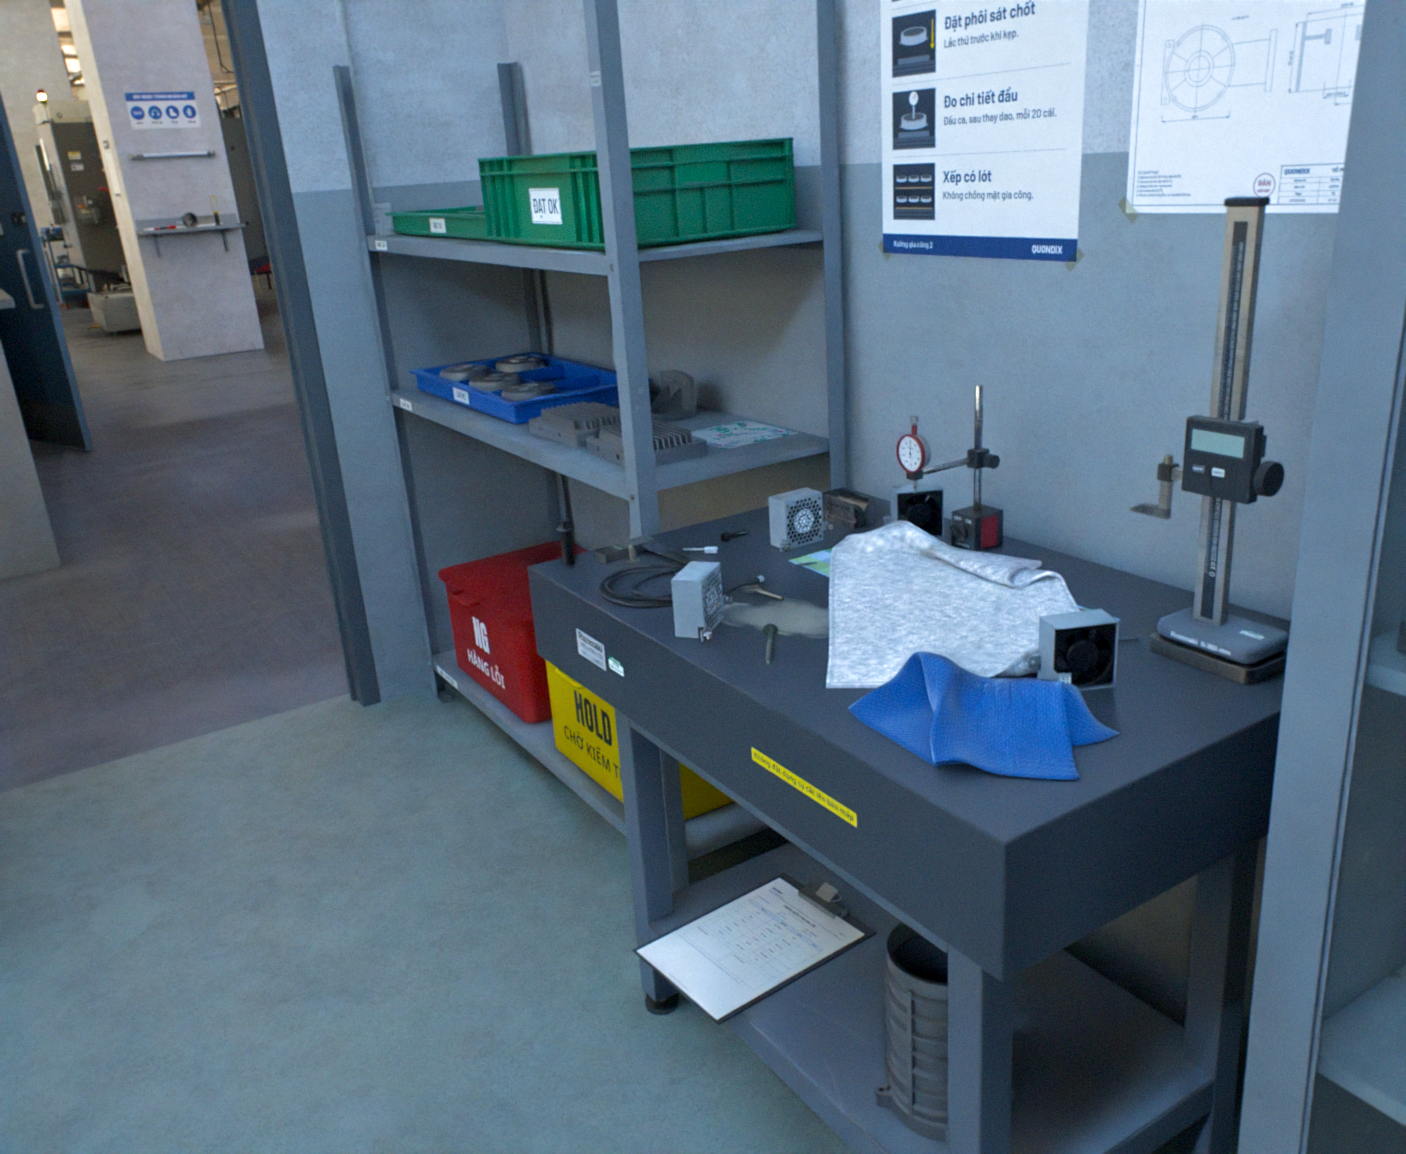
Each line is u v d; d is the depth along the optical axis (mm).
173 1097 1943
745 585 1697
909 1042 1481
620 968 2168
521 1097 1888
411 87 2954
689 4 2361
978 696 1278
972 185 1851
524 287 3184
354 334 3027
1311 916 1096
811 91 2117
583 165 1992
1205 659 1349
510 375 2832
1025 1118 1540
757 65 2227
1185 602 1547
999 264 1844
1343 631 1003
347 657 3292
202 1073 1990
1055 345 1788
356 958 2247
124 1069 2013
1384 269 909
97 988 2219
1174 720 1248
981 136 1814
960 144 1852
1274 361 1503
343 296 2989
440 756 2990
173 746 3141
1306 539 1012
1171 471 1376
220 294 9964
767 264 2344
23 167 15740
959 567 1693
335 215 2931
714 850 2511
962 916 1129
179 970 2251
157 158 9478
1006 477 1936
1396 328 911
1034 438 1866
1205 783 1207
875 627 1522
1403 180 884
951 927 1148
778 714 1324
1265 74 1430
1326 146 1390
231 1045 2048
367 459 3125
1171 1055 1628
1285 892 1113
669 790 2214
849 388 2220
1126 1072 1604
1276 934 1133
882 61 1952
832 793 1269
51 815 2839
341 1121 1868
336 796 2833
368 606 3227
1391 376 922
